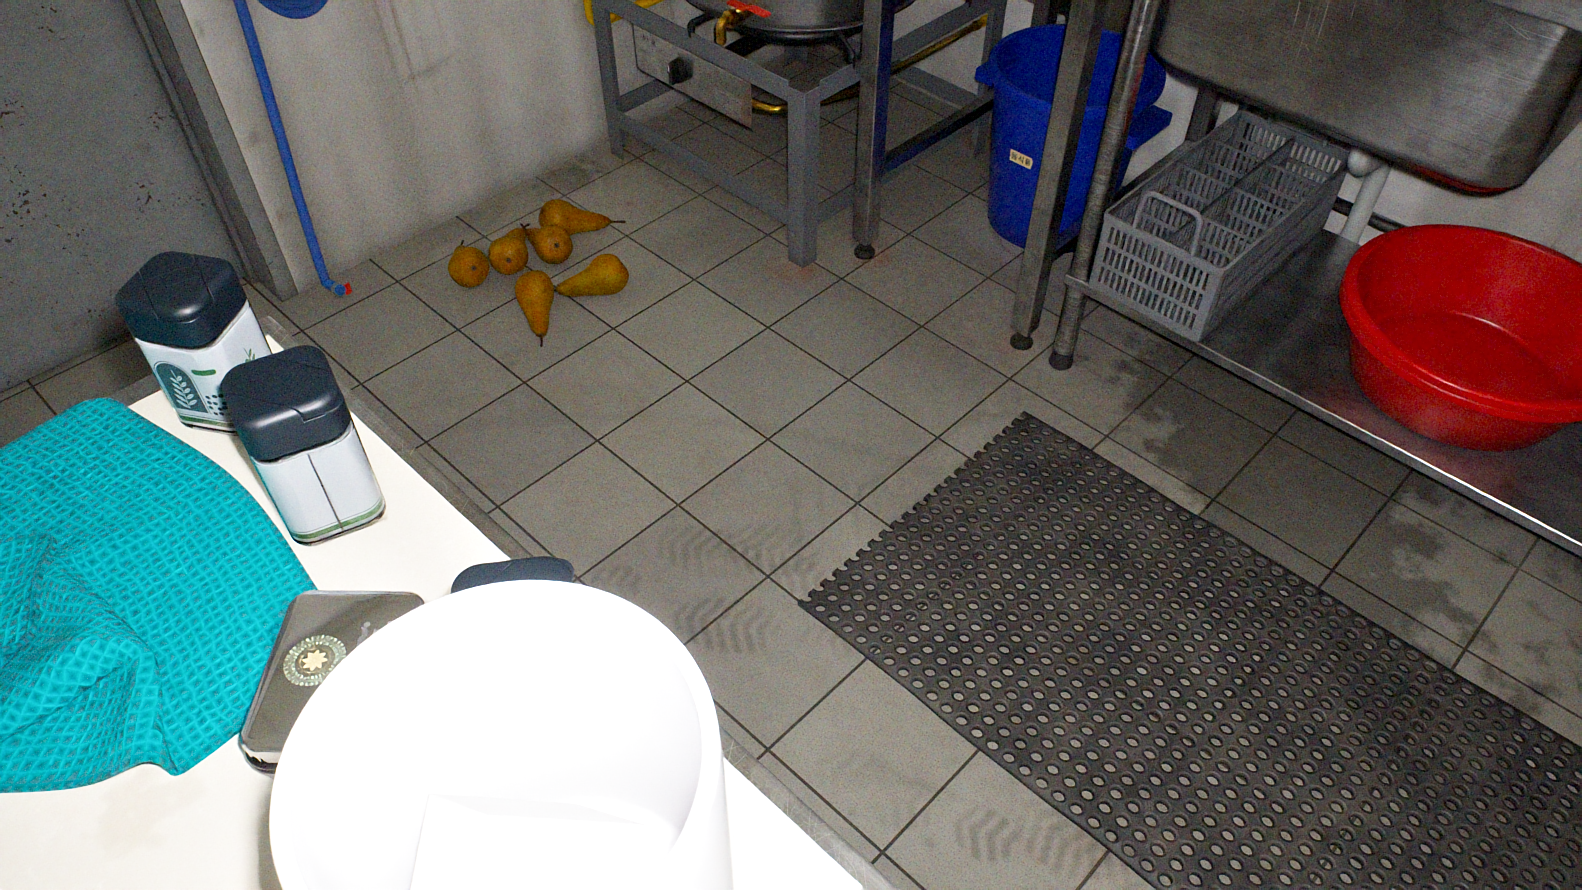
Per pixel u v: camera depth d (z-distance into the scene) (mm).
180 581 614
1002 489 1795
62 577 599
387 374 1970
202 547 630
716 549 1710
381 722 403
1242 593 1647
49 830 520
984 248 2228
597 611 399
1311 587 1666
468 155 2237
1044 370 1987
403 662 397
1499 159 1315
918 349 2023
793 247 2165
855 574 1679
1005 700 1524
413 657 400
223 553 627
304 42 1877
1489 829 1413
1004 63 2132
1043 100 1959
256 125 1891
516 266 2127
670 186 2369
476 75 2155
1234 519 1756
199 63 1772
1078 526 1745
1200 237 1760
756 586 1663
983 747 1476
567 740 476
